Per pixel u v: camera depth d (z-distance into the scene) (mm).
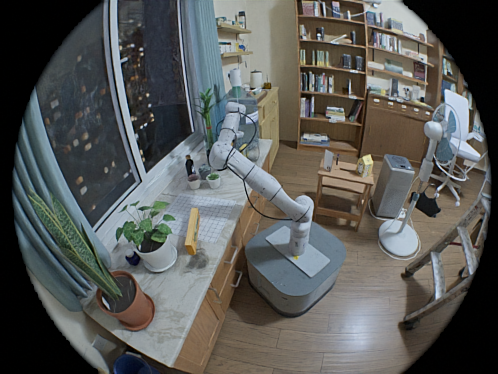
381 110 2045
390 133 2158
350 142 2684
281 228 1246
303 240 1005
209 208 1052
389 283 1129
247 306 1150
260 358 867
